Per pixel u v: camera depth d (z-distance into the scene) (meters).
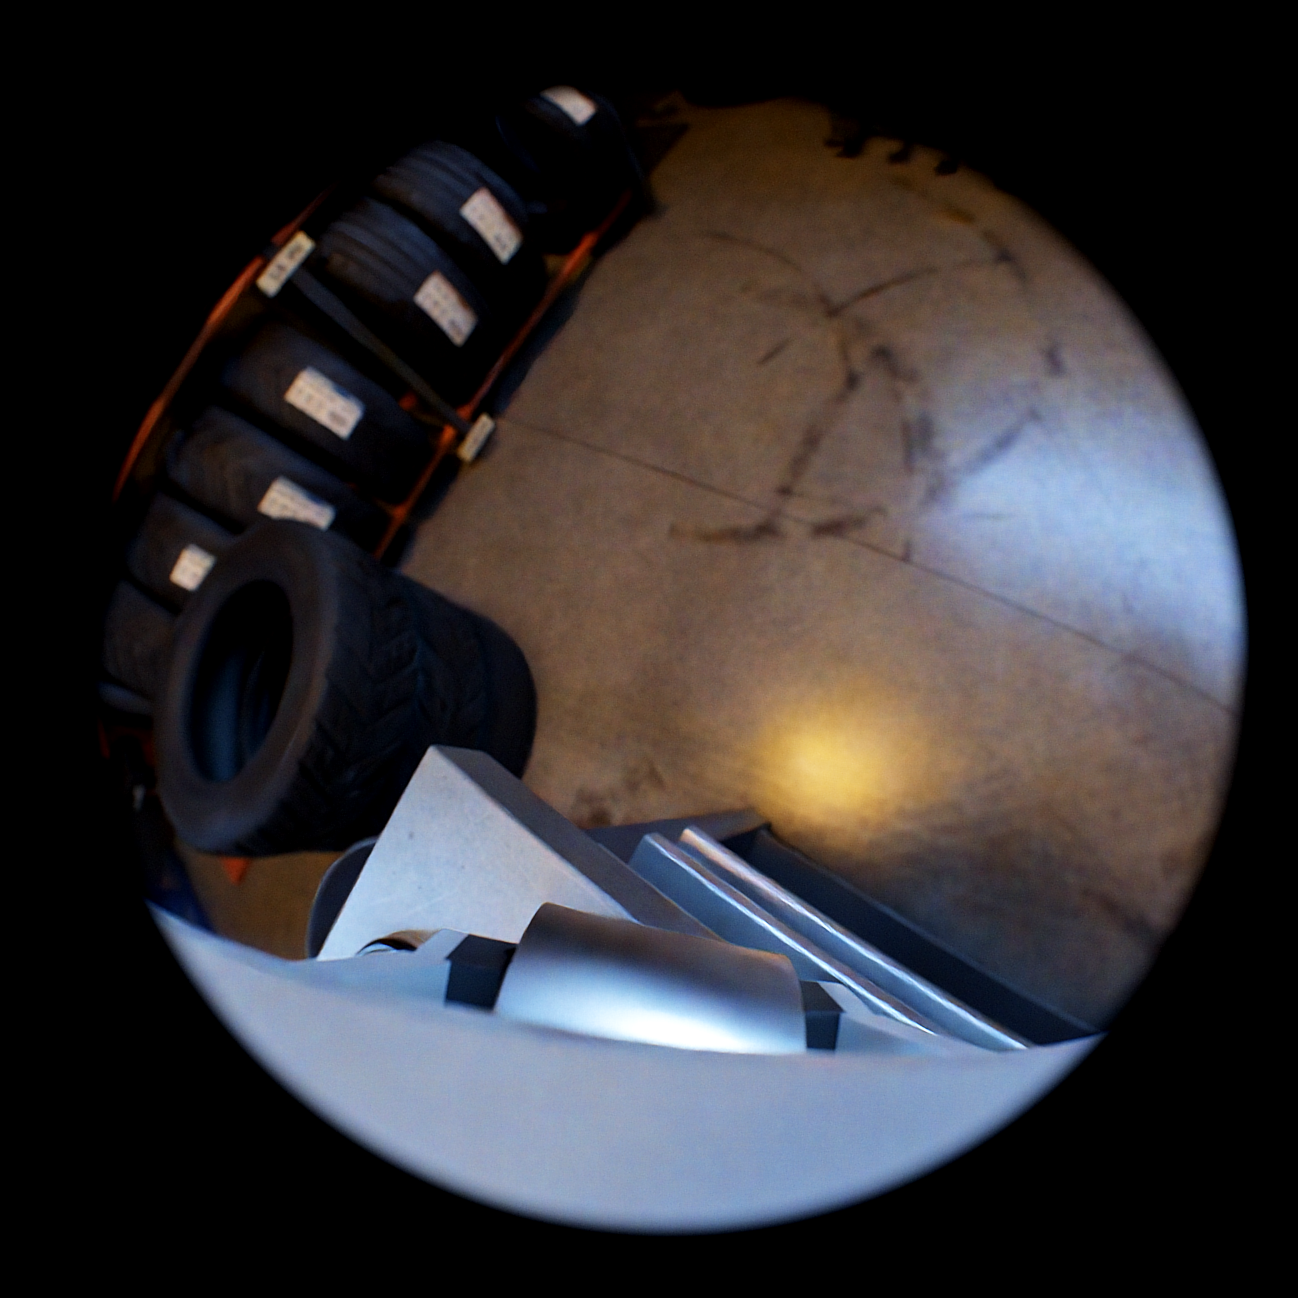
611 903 0.192
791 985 0.076
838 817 0.968
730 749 1.074
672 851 0.334
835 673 1.041
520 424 1.565
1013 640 0.938
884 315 1.222
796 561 1.133
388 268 1.042
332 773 0.737
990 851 0.861
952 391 1.108
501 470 1.538
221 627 1.020
